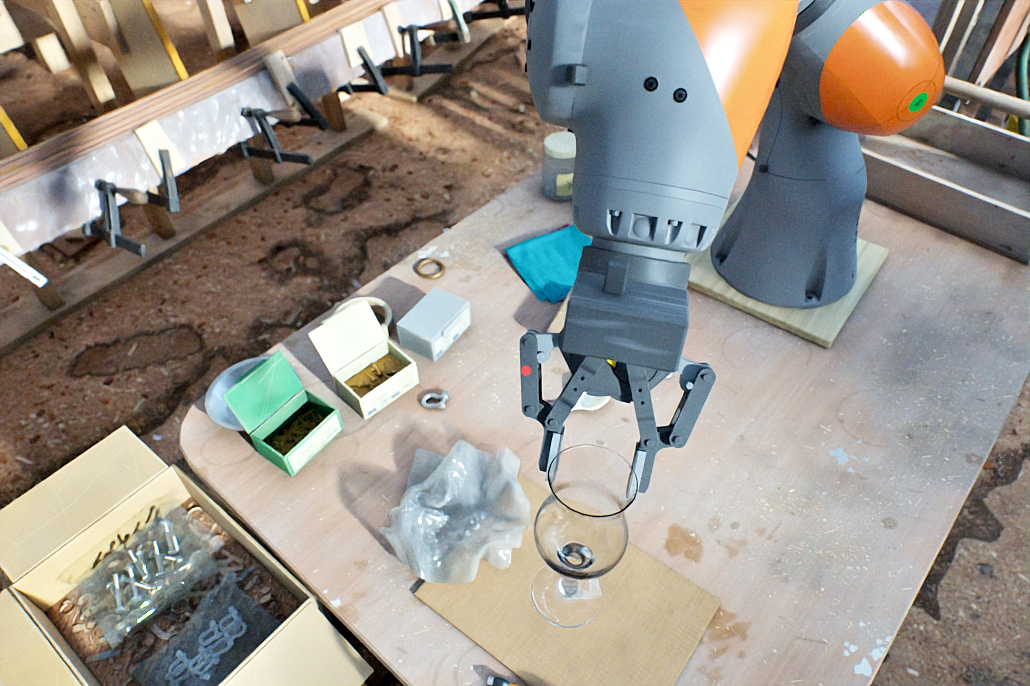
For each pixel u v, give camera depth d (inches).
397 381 41.07
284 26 84.43
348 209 104.53
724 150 17.07
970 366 42.98
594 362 19.12
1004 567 65.74
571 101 17.43
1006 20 58.76
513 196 55.42
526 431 40.17
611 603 33.22
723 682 30.94
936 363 43.18
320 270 95.37
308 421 40.34
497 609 33.10
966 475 37.83
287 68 76.77
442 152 114.41
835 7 32.35
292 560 35.07
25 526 40.22
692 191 17.09
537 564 34.58
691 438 39.69
